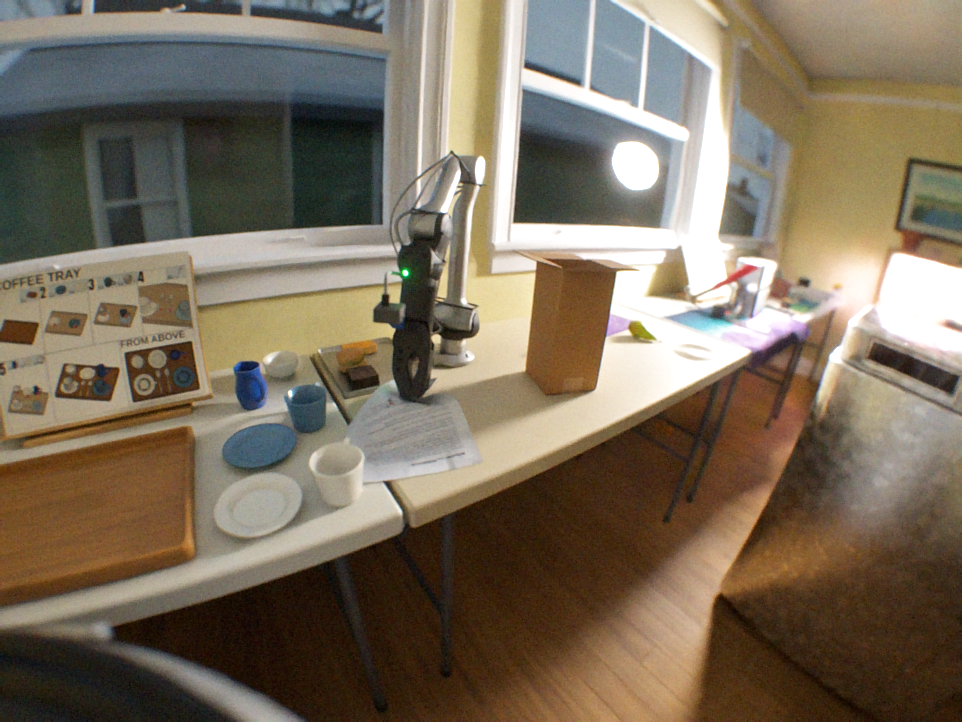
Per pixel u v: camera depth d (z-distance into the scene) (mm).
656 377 948
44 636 111
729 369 1080
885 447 638
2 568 280
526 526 1400
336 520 481
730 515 1434
